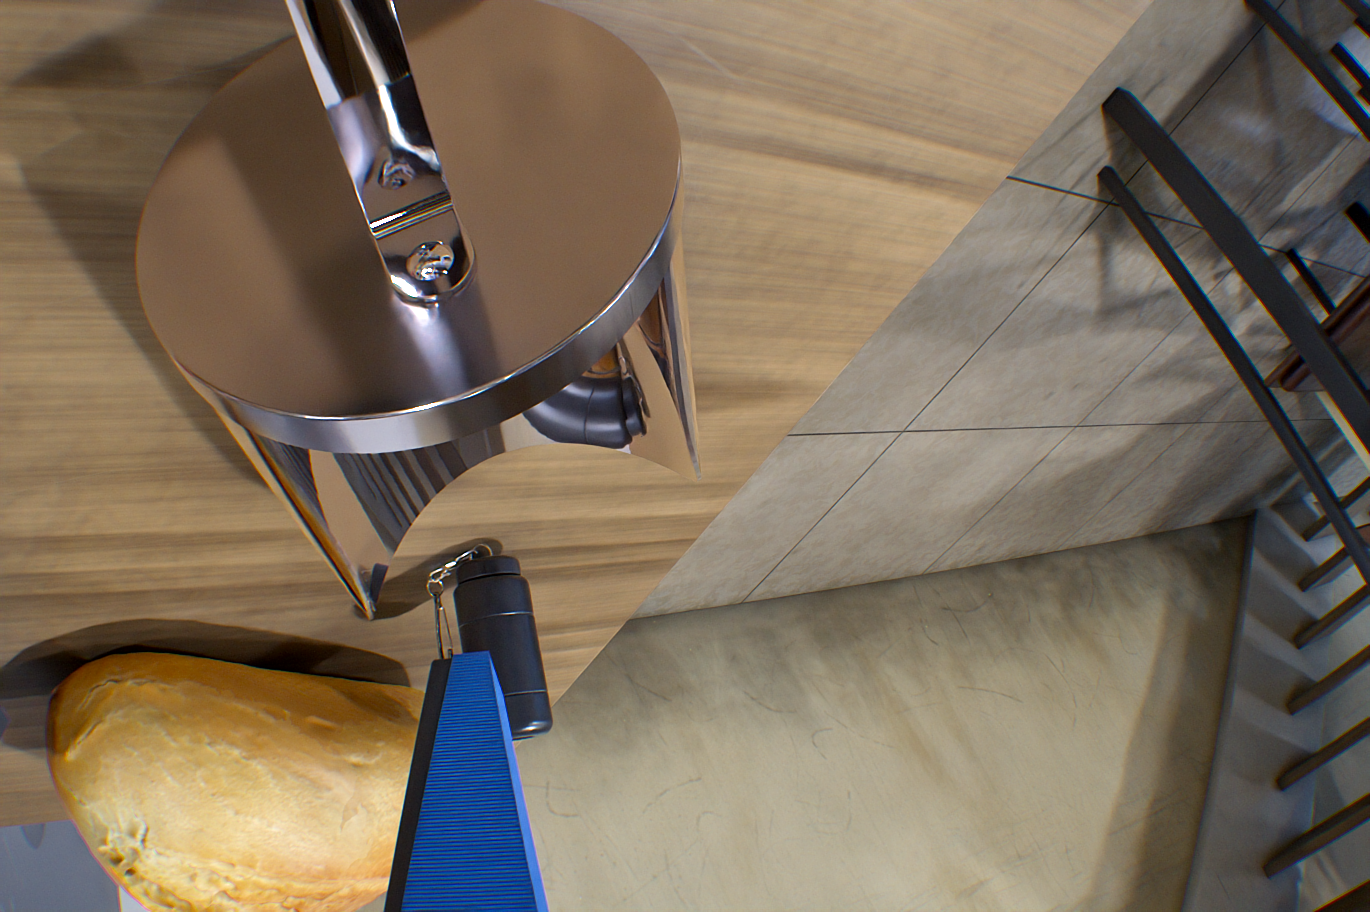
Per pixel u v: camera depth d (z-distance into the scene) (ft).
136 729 0.922
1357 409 4.244
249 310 0.495
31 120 0.546
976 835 8.111
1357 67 5.407
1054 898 8.072
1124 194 5.530
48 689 1.018
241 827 0.937
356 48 0.422
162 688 0.949
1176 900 8.690
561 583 1.289
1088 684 9.886
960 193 0.984
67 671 1.007
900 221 0.984
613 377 0.893
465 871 0.253
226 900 0.976
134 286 0.681
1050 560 10.774
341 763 1.019
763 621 8.439
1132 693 10.136
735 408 1.131
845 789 7.807
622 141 0.531
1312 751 10.895
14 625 0.909
